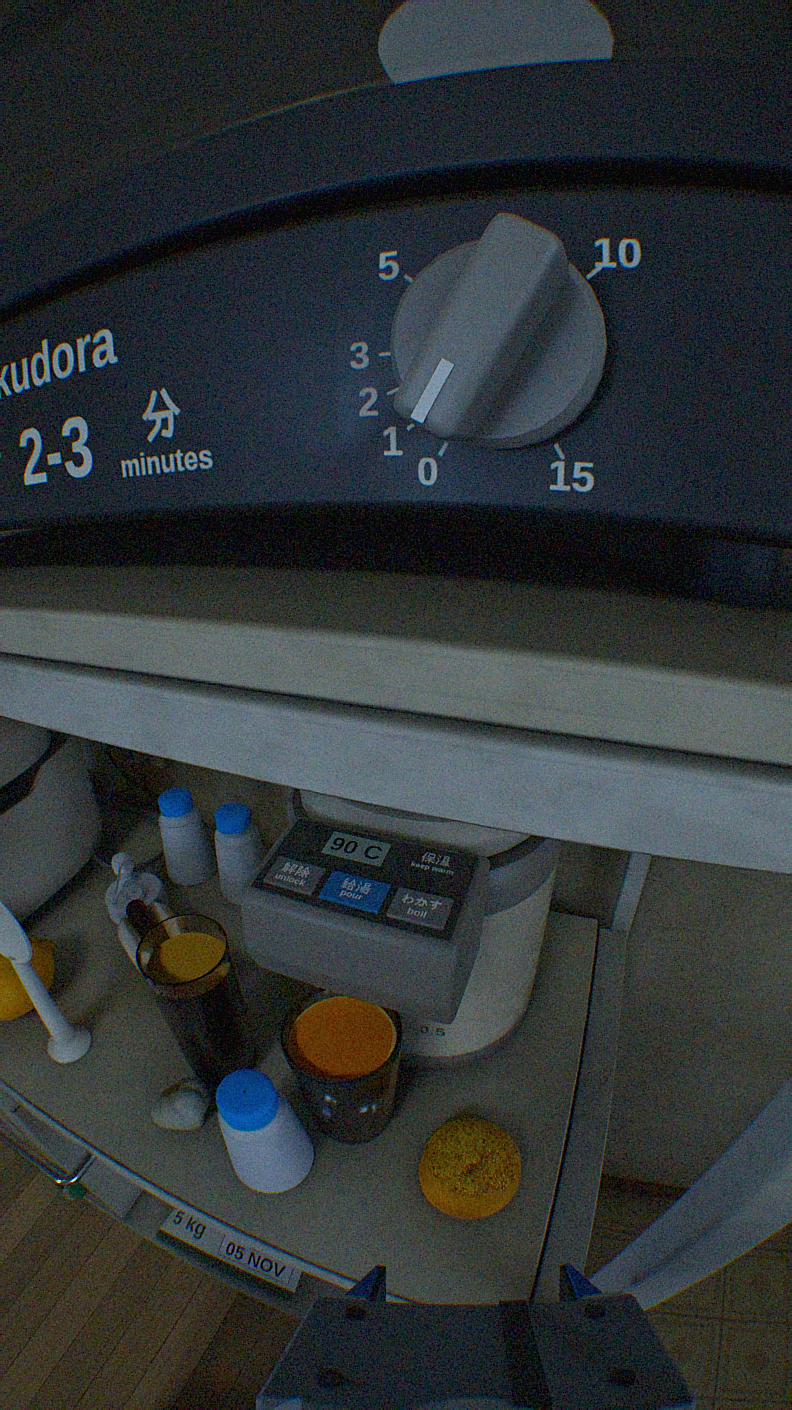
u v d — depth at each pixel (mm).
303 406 83
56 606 102
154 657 94
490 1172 311
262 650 85
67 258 84
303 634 82
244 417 87
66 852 583
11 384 100
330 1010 362
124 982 495
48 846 556
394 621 83
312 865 307
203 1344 635
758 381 59
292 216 74
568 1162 353
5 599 112
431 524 184
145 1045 433
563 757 73
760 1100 672
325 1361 89
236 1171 326
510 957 364
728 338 58
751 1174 102
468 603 92
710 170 50
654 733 68
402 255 68
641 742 70
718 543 91
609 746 72
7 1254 717
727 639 75
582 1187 333
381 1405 73
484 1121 354
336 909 283
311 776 89
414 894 286
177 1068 415
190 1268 767
